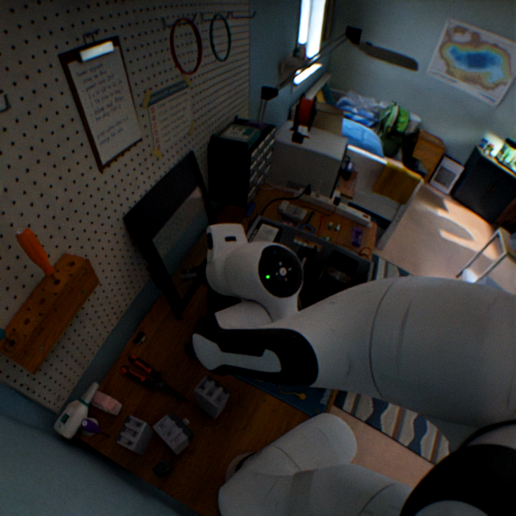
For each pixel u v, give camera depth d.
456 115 0.934
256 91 0.715
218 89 0.518
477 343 0.086
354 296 0.182
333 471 0.268
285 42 0.603
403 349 0.136
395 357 0.144
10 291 0.425
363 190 1.364
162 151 0.529
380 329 0.154
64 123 0.306
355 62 1.191
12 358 0.431
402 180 1.063
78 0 0.145
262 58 0.582
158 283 0.751
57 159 0.344
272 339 0.247
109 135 0.383
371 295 0.165
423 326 0.120
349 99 1.321
